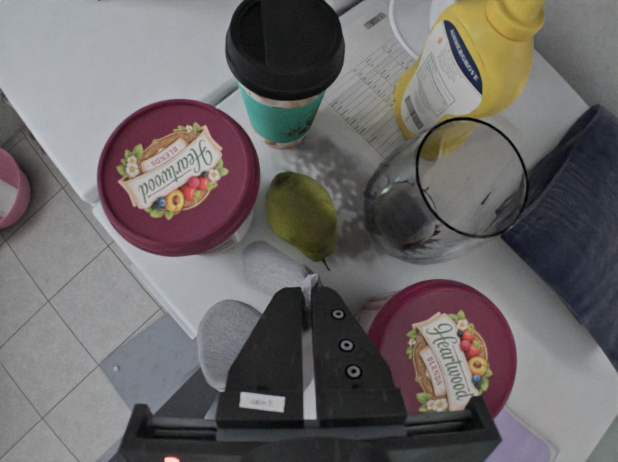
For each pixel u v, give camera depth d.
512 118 0.373
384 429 0.121
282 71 0.206
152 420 0.126
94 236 1.123
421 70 0.285
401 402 0.123
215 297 0.310
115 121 0.328
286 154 0.338
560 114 0.383
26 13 0.340
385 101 0.359
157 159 0.212
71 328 1.065
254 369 0.144
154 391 1.048
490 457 0.297
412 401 0.203
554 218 0.307
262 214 0.327
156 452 0.111
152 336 1.077
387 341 0.207
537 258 0.295
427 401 0.203
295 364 0.146
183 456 0.112
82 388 1.036
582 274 0.286
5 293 1.058
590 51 0.403
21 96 0.323
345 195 0.337
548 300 0.340
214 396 0.936
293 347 0.154
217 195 0.212
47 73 0.330
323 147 0.344
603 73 0.408
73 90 0.329
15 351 1.030
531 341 0.331
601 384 0.331
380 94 0.360
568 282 0.286
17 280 1.070
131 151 0.212
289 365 0.146
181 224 0.207
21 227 1.101
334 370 0.144
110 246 1.123
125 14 0.350
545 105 0.382
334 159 0.342
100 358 1.059
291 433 0.120
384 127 0.354
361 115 0.353
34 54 0.332
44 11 0.342
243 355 0.151
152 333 1.079
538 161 0.367
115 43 0.343
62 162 0.316
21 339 1.039
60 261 1.097
